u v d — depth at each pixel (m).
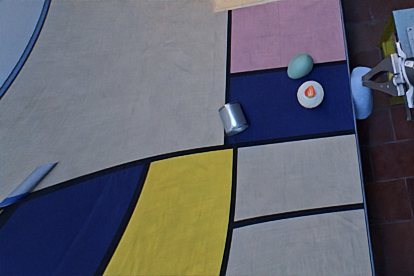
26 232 0.602
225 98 0.653
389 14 1.488
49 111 0.662
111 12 0.735
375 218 1.184
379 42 1.361
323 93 0.610
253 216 0.573
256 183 0.592
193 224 0.576
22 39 0.706
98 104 0.661
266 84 0.660
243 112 0.641
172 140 0.627
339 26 0.703
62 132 0.647
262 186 0.590
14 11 0.709
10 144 0.647
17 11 0.711
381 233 1.168
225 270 0.554
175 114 0.645
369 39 1.445
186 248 0.567
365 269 0.542
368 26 1.469
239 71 0.673
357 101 0.644
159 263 0.566
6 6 0.704
